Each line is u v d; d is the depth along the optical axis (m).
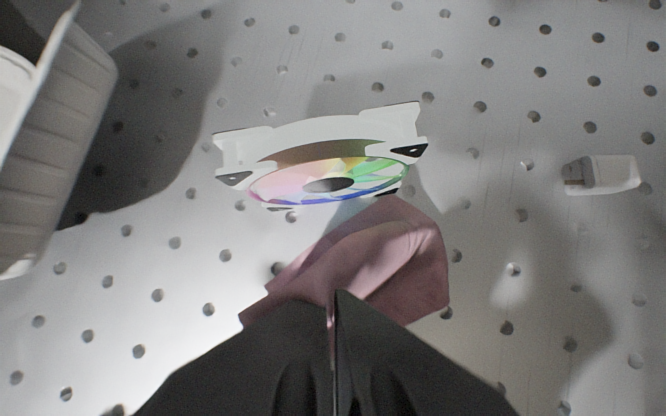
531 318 0.247
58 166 0.181
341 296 0.097
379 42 0.305
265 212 0.277
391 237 0.182
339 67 0.302
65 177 0.185
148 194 0.287
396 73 0.297
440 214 0.268
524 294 0.251
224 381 0.054
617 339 0.240
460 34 0.302
